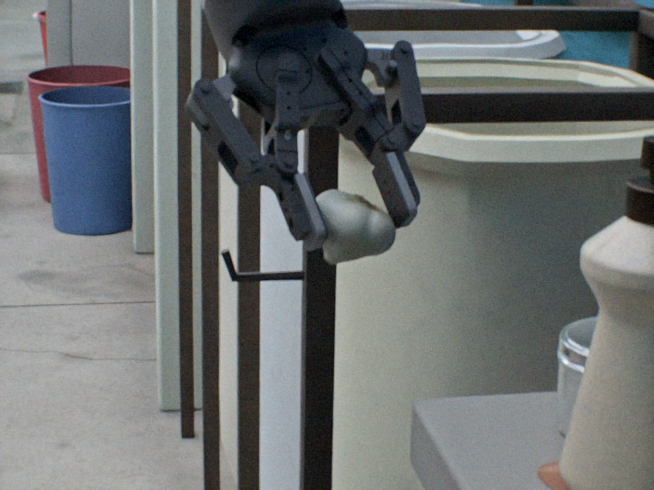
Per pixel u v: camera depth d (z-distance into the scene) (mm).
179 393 2355
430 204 1070
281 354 1553
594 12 1372
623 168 1046
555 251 1062
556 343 1079
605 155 1034
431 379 1099
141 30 3030
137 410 2364
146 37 3035
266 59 842
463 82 1335
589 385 703
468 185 1046
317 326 993
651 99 988
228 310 1970
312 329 993
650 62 1394
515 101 973
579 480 704
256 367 1413
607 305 687
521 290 1066
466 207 1051
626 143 1042
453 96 965
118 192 3275
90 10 3666
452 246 1065
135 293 2914
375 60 871
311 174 964
